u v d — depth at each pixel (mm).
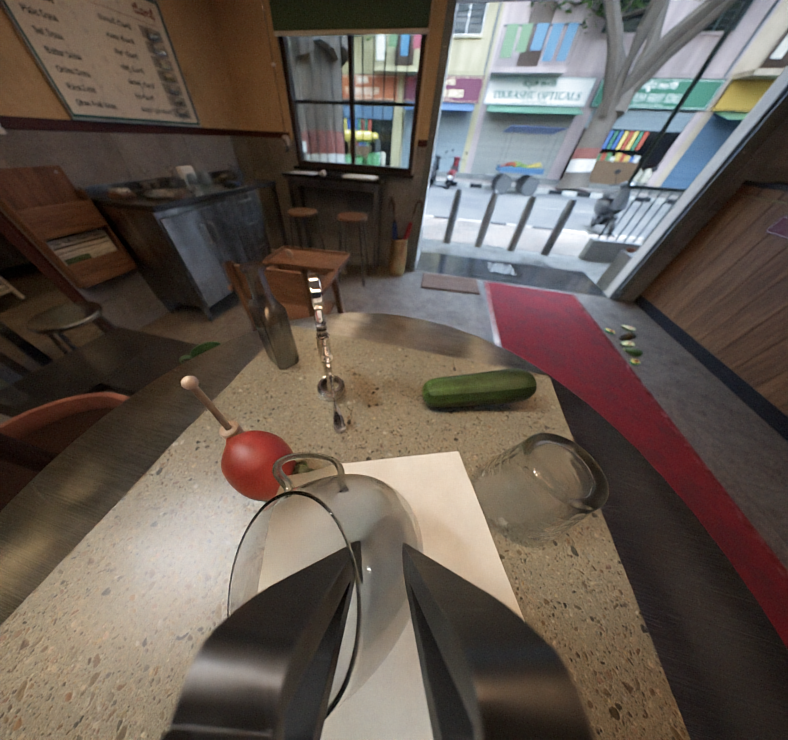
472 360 390
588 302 2656
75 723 140
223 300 2368
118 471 243
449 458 266
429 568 84
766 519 1126
